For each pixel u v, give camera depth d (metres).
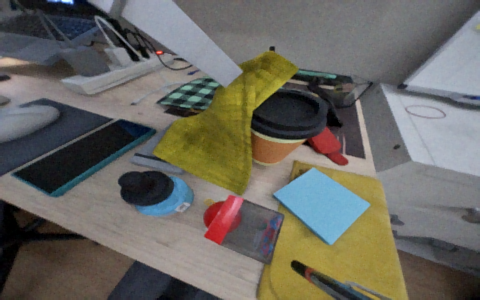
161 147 0.203
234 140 0.161
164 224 0.156
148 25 0.082
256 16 0.422
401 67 0.421
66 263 0.636
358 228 0.159
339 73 0.482
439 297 0.610
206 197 0.178
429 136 0.272
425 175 0.249
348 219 0.153
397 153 0.261
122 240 0.145
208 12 0.449
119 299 0.562
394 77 0.446
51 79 0.377
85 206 0.165
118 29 0.515
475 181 0.223
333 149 0.229
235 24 0.454
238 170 0.180
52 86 0.352
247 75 0.121
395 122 0.302
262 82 0.125
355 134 0.271
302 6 0.377
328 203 0.165
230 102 0.133
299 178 0.188
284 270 0.131
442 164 0.225
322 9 0.371
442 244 0.581
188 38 0.091
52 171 0.183
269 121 0.118
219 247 0.144
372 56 0.419
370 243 0.149
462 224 0.341
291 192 0.175
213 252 0.141
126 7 0.075
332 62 0.462
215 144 0.206
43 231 0.714
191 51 0.096
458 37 0.290
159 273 0.617
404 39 0.372
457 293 0.621
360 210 0.160
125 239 0.145
